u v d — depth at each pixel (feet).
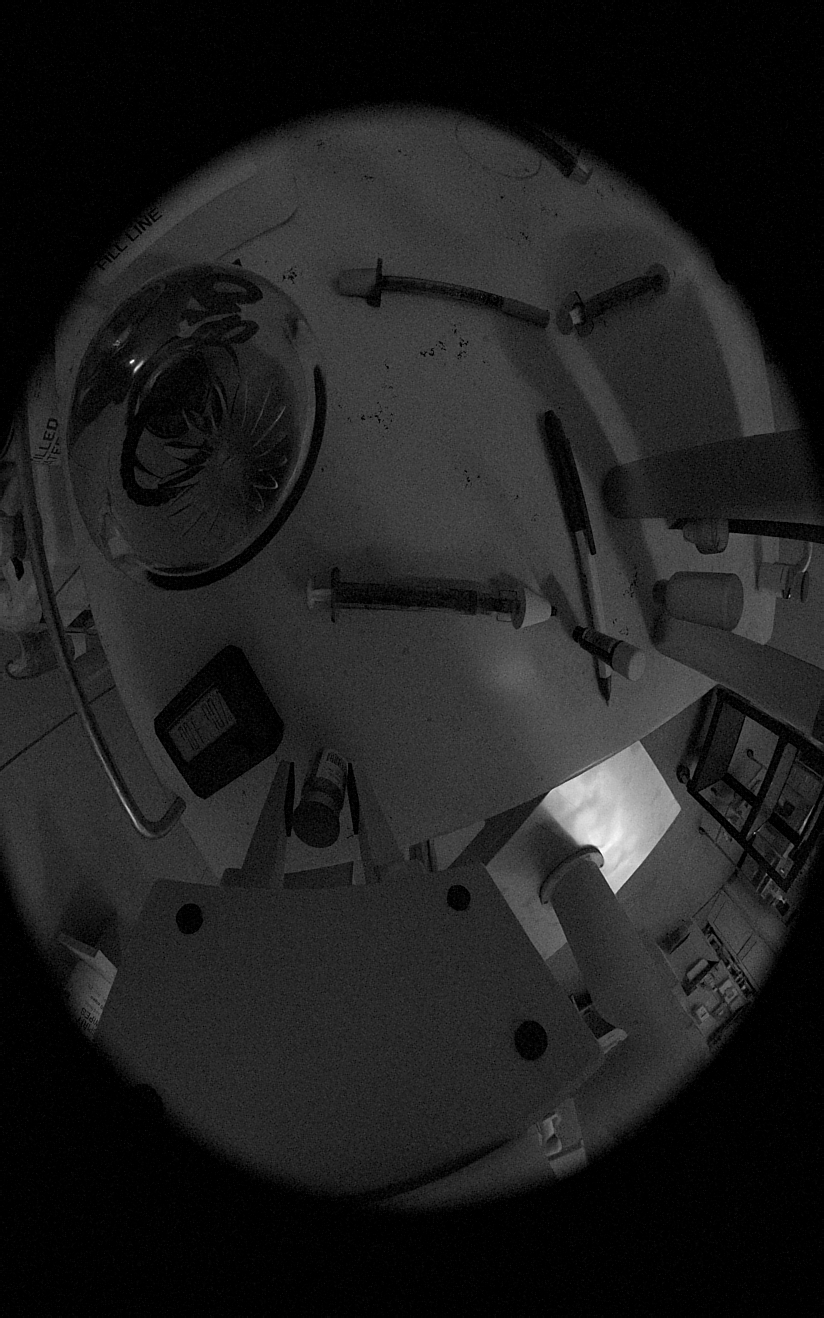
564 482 0.391
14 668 0.779
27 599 0.555
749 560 0.470
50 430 0.336
